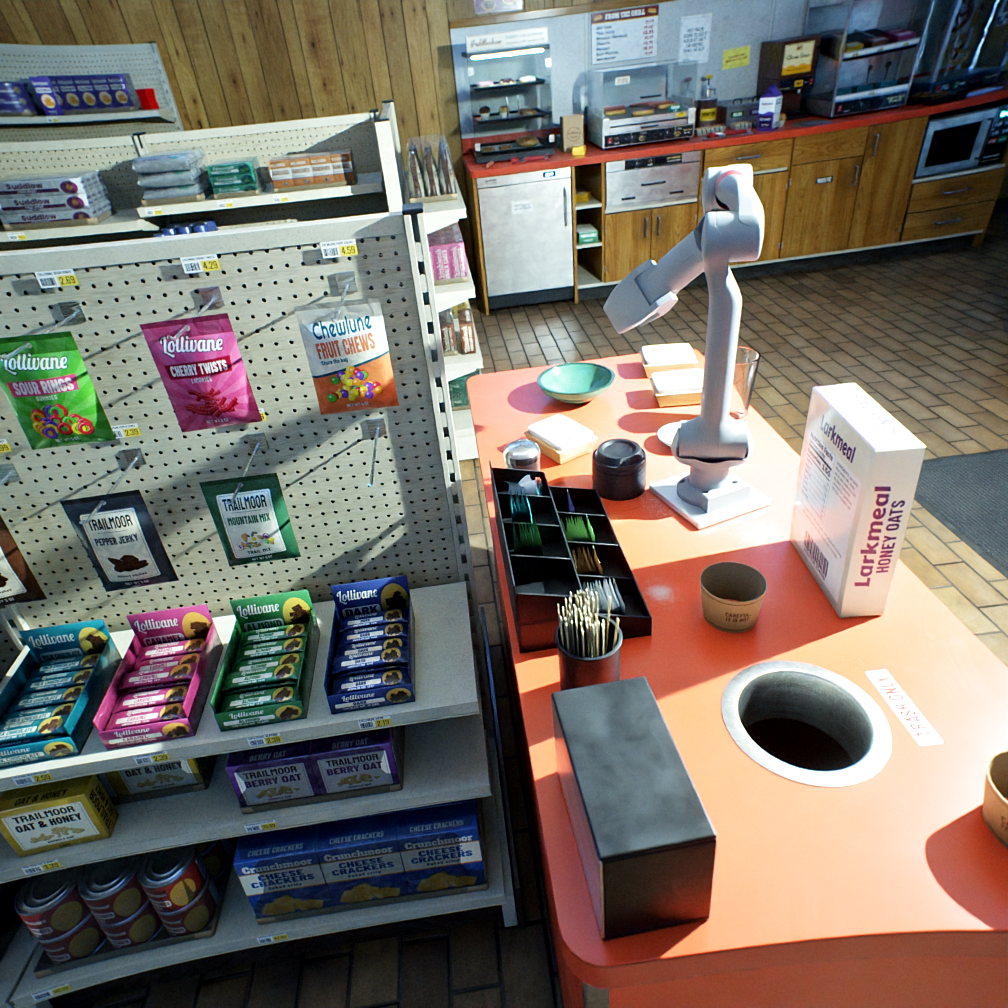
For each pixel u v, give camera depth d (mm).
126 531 1215
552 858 756
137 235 3046
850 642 967
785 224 4791
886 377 3538
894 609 1011
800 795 790
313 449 1359
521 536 1051
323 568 1506
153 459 1339
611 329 4467
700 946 675
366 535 1473
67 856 1326
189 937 1436
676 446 1217
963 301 4257
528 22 4704
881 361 3694
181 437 1321
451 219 2722
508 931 1538
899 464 874
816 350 3889
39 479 1339
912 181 4759
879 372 3591
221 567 1479
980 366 3537
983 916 688
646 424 1537
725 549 1154
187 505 1396
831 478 983
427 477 1415
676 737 865
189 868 1383
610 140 4525
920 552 2429
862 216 4817
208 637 1372
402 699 1267
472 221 5082
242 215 3041
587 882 722
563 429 1493
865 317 4209
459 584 1534
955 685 895
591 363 1716
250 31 4601
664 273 1266
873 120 4512
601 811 652
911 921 684
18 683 1347
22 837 1308
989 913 690
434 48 4732
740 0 4769
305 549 1476
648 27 4778
